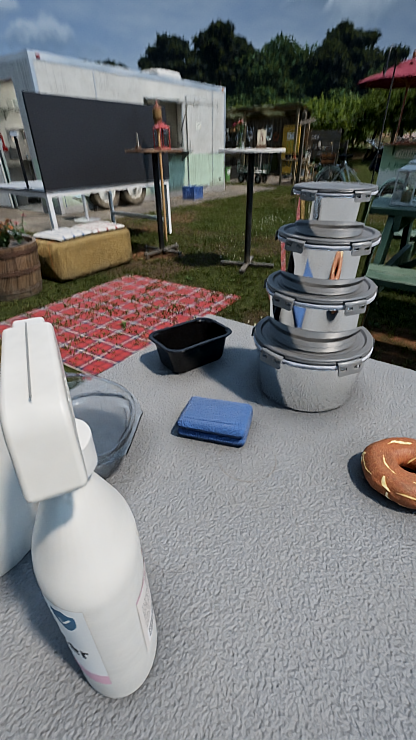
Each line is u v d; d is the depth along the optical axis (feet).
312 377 1.583
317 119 50.399
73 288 10.561
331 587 1.042
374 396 1.831
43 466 0.445
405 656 0.900
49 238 10.623
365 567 1.090
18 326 0.613
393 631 0.946
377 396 1.831
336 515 1.244
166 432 1.612
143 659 0.806
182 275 11.507
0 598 1.023
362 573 1.075
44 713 0.814
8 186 12.999
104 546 0.610
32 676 0.871
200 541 1.166
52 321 8.543
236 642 0.928
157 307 9.163
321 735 0.780
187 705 0.824
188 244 15.206
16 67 18.866
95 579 0.597
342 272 1.410
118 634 0.680
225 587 1.044
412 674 0.869
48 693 0.844
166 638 0.936
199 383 1.943
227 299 9.669
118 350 7.300
